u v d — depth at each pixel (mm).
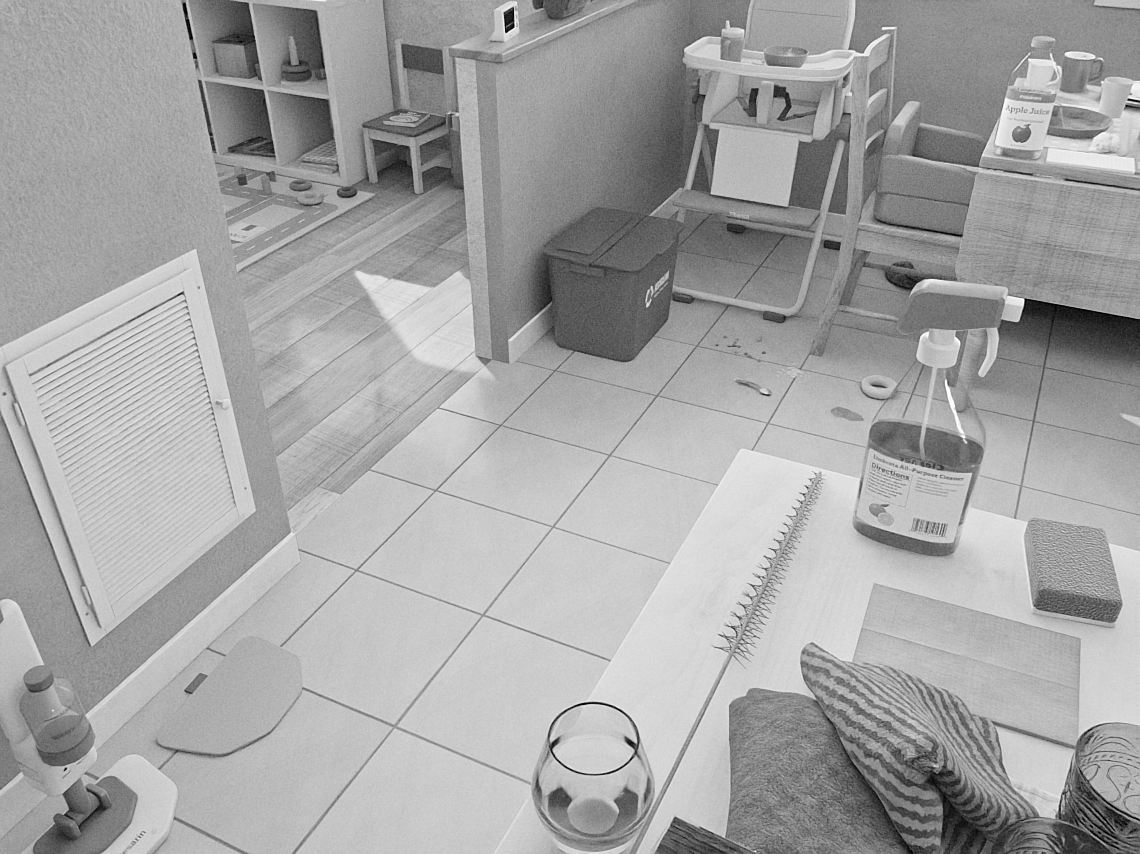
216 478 1993
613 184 3477
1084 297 2445
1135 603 914
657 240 3040
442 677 2023
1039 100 2307
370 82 4316
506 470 2613
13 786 1714
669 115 3806
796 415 2833
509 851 706
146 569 1873
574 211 3240
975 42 3370
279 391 2942
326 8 3957
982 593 925
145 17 1592
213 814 1759
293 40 4225
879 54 2842
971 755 740
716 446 2705
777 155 3187
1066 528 957
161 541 1894
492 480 2577
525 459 2654
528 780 1818
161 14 1618
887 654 856
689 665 852
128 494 1790
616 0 3127
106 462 1724
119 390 1716
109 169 1600
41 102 1466
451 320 3316
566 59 2932
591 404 2881
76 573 1734
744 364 3073
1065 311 3369
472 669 2040
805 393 2931
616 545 2363
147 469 1814
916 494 932
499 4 4056
